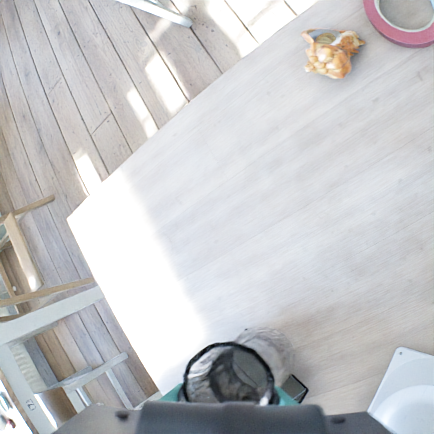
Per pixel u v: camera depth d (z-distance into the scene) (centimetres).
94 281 185.7
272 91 48.6
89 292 169.9
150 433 11.5
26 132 196.8
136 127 155.8
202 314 60.7
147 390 183.1
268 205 51.9
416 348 44.5
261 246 53.5
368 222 45.6
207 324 60.6
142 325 68.1
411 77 39.4
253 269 54.8
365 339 48.1
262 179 51.7
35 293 162.1
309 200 48.9
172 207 59.9
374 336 47.4
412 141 41.0
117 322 183.4
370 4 37.9
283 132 49.0
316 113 46.3
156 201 61.2
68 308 156.9
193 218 58.3
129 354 183.9
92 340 198.0
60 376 225.8
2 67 204.5
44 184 194.4
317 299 50.7
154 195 61.2
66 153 180.9
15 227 161.5
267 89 48.9
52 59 177.2
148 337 67.9
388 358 46.7
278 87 48.1
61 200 188.7
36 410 121.4
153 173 60.6
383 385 46.0
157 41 143.5
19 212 173.6
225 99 52.2
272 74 48.1
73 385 152.5
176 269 61.7
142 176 61.8
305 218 49.6
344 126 44.9
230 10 125.9
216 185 55.3
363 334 48.1
